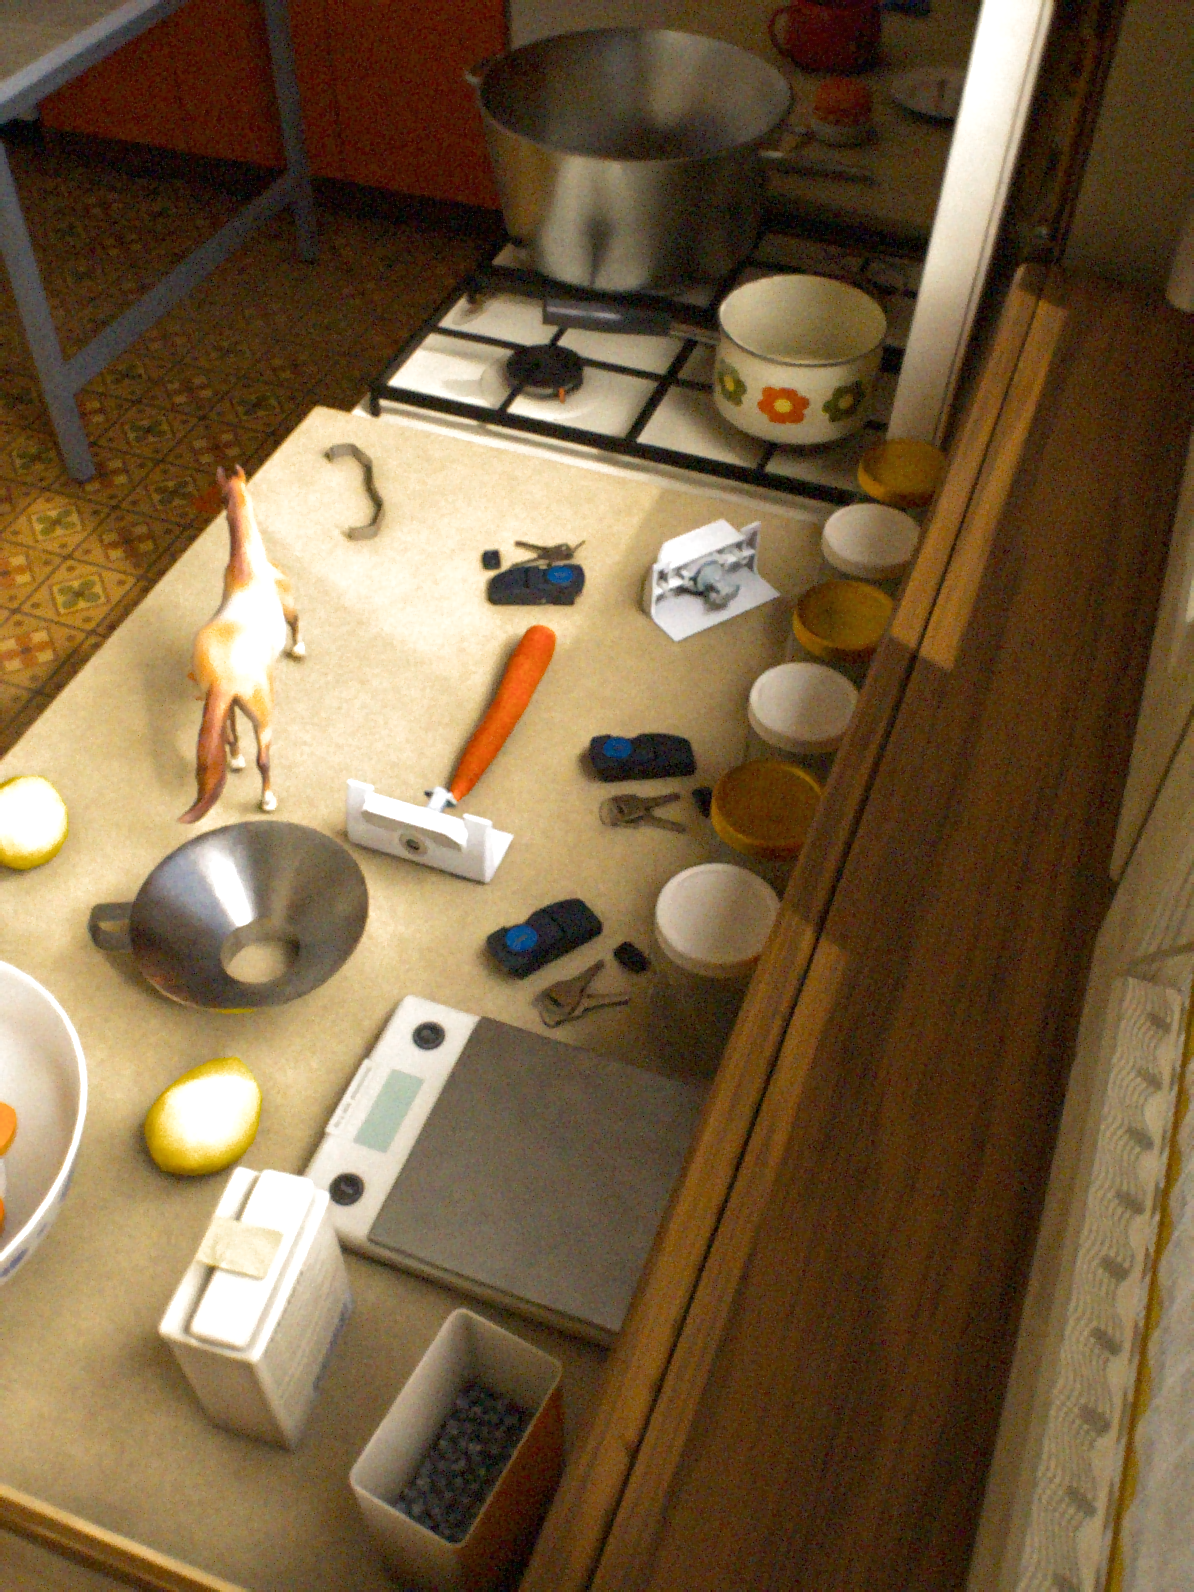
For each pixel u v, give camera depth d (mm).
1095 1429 370
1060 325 896
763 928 799
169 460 2739
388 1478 640
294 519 1214
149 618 1132
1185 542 629
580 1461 454
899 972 577
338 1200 789
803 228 1565
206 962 882
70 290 3146
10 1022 832
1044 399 842
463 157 3118
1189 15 815
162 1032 885
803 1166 521
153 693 1077
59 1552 673
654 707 1072
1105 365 867
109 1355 755
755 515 1223
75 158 3551
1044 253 1503
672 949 793
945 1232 505
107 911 872
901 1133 530
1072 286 927
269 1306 643
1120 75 851
